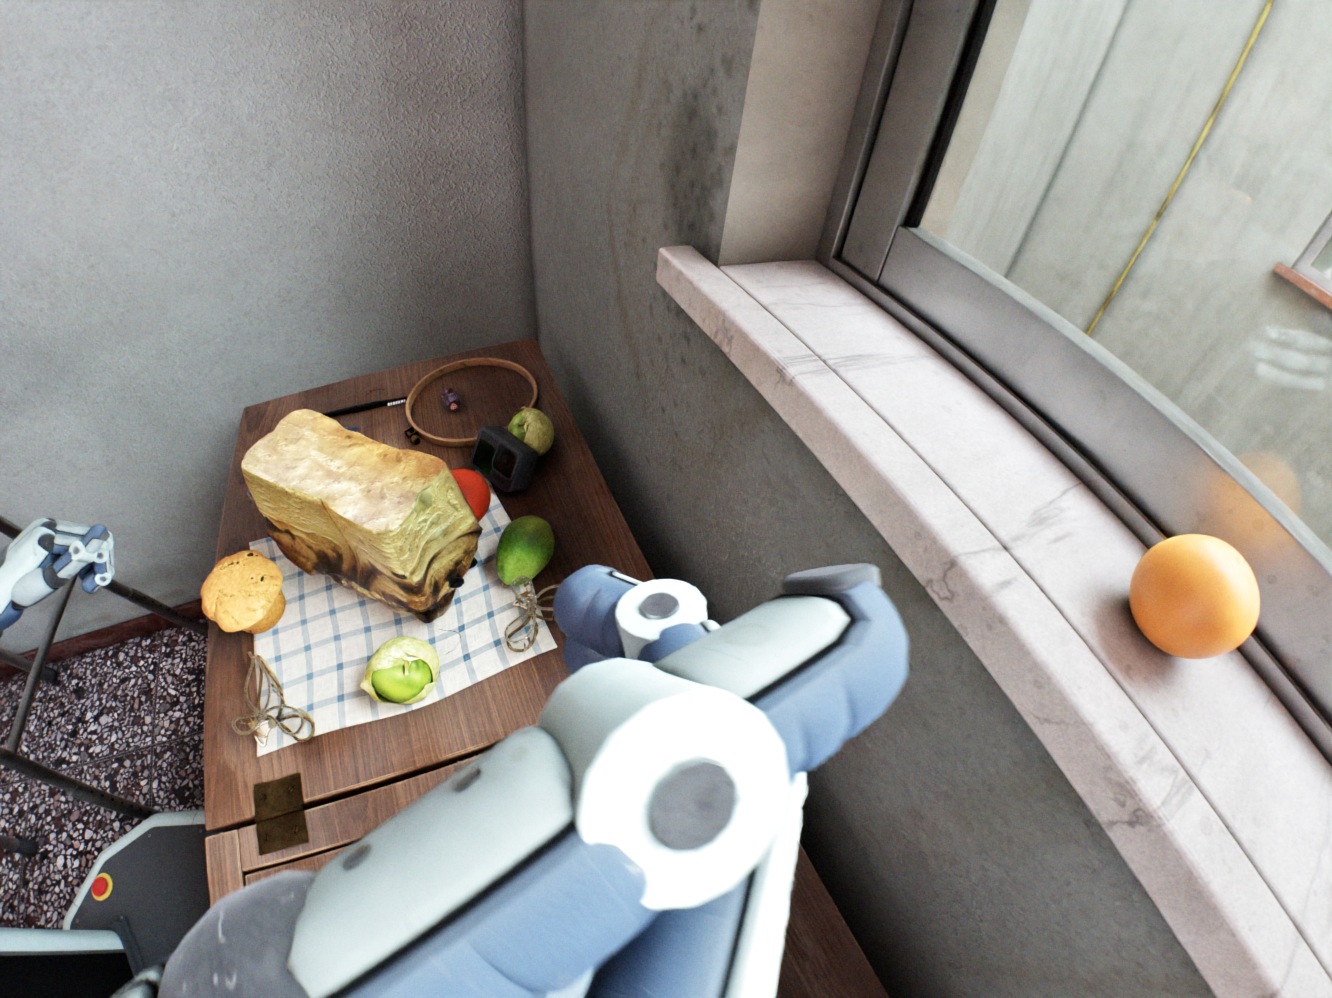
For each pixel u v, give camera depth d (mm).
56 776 492
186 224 561
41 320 504
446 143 687
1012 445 244
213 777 304
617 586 71
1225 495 171
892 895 339
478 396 647
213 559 998
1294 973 79
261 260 663
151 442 744
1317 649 138
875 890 362
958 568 190
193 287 627
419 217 753
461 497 400
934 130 257
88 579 259
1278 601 153
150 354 649
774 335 284
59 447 635
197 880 552
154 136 459
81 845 653
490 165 746
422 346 928
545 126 622
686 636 60
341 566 391
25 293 467
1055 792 190
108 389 637
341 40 509
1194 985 121
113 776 770
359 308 811
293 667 379
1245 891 99
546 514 530
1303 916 90
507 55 628
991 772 226
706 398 418
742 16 234
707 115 297
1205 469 178
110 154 437
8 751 422
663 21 302
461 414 620
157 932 479
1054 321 238
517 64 644
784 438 332
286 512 363
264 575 378
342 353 852
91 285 526
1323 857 102
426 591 382
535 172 730
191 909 520
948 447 235
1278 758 131
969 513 206
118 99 401
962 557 189
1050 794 193
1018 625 170
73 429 635
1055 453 244
